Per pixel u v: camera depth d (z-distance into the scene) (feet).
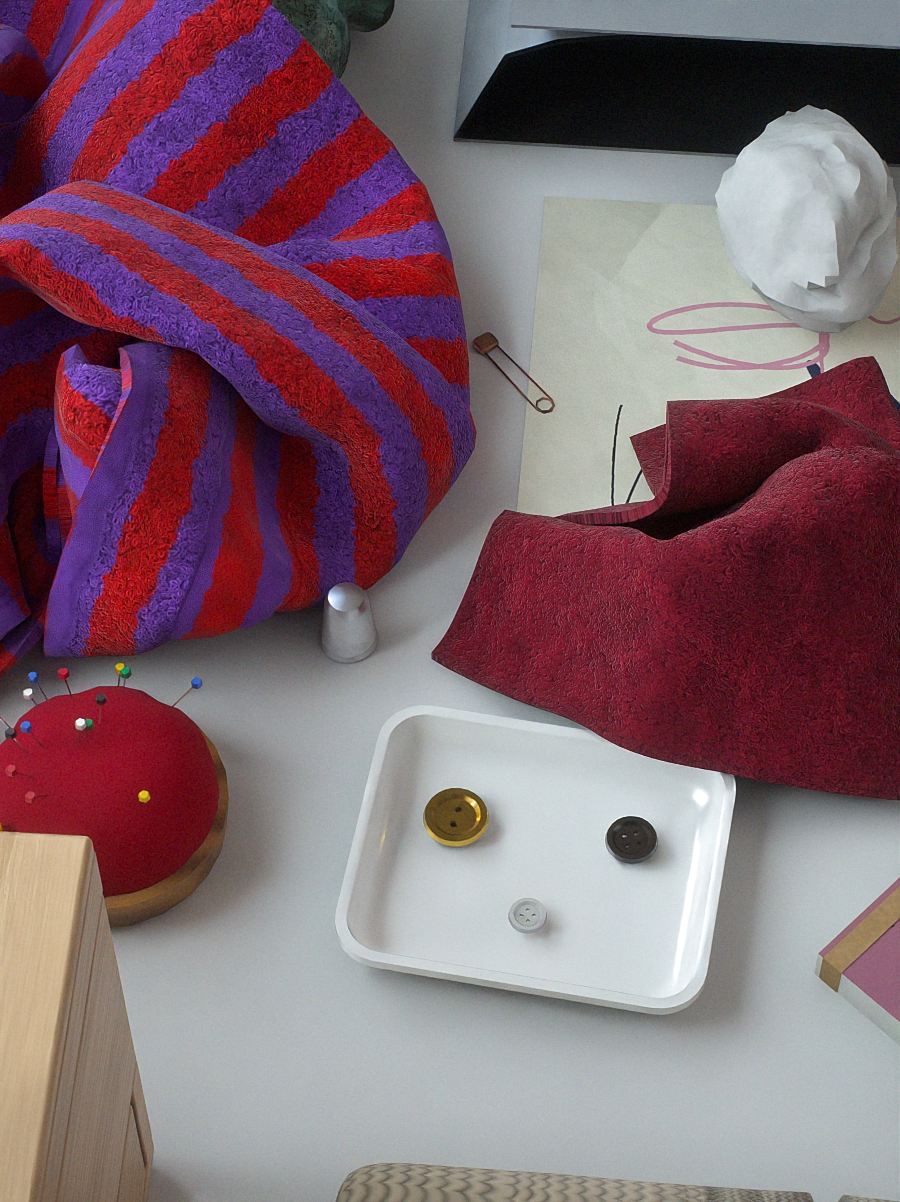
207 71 3.320
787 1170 2.819
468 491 3.268
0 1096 2.232
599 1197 2.656
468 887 2.987
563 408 3.329
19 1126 2.218
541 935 2.956
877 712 3.005
